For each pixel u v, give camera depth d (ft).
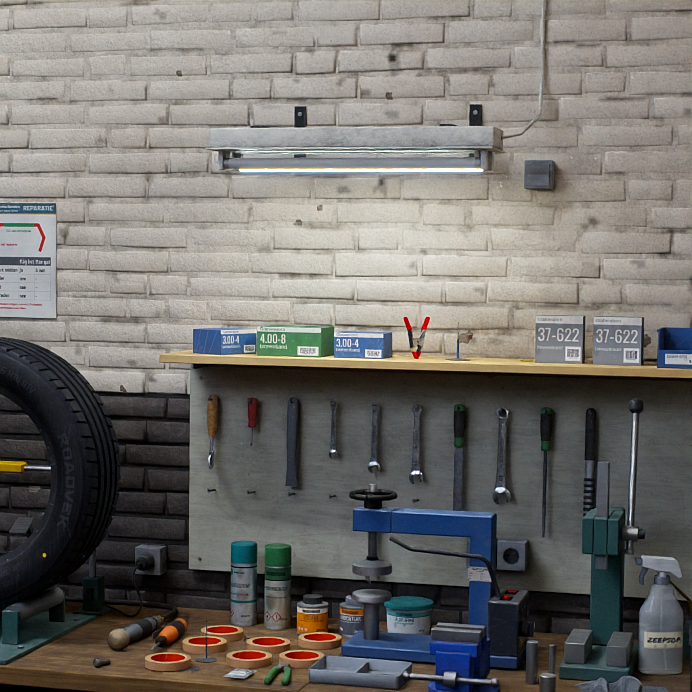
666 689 11.602
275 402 13.779
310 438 13.717
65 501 12.473
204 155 13.900
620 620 12.417
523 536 13.300
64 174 14.242
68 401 12.481
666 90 12.902
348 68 13.546
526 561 13.219
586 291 13.140
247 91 13.776
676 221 12.930
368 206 13.559
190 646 12.492
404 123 13.451
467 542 13.265
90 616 13.552
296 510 13.778
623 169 13.020
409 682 11.706
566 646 11.902
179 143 13.947
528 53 13.167
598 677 11.771
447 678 10.978
